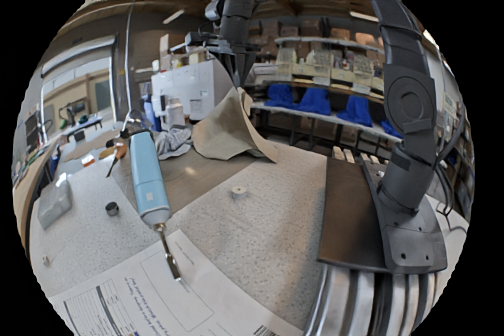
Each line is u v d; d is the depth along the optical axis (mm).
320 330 62
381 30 79
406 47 59
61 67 1821
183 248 164
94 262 123
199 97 2167
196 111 2334
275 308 110
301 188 263
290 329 90
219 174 299
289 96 1954
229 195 248
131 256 146
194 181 279
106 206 196
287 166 327
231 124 412
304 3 3549
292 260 153
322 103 1637
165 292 117
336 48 4350
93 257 129
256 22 5673
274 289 127
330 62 1467
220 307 111
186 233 184
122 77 4086
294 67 1784
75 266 105
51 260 85
